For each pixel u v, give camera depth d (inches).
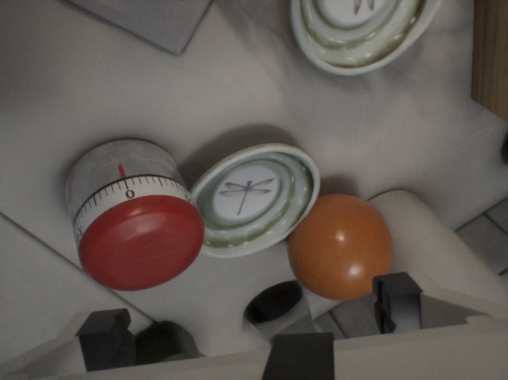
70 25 7.63
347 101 11.62
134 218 7.91
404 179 15.11
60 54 7.86
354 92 11.52
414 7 9.84
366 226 11.89
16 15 7.20
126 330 5.17
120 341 4.93
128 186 8.27
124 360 4.98
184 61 8.95
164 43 8.46
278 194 12.24
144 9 7.90
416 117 13.26
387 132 13.13
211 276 13.92
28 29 7.40
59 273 11.13
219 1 8.48
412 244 13.46
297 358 3.01
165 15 8.12
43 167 9.10
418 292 4.69
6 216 9.64
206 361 3.31
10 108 8.08
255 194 11.87
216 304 15.04
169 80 9.08
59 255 10.91
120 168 8.62
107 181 8.43
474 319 3.95
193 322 15.14
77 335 4.66
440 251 13.16
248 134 10.89
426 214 14.44
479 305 4.19
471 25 11.79
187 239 8.68
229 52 9.25
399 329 4.77
